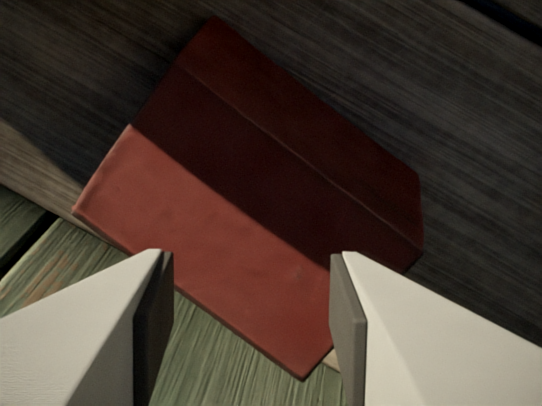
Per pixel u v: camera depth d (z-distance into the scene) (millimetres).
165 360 234
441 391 72
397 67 225
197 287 203
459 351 83
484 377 76
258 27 227
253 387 244
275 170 188
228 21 228
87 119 246
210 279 202
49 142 251
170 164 191
